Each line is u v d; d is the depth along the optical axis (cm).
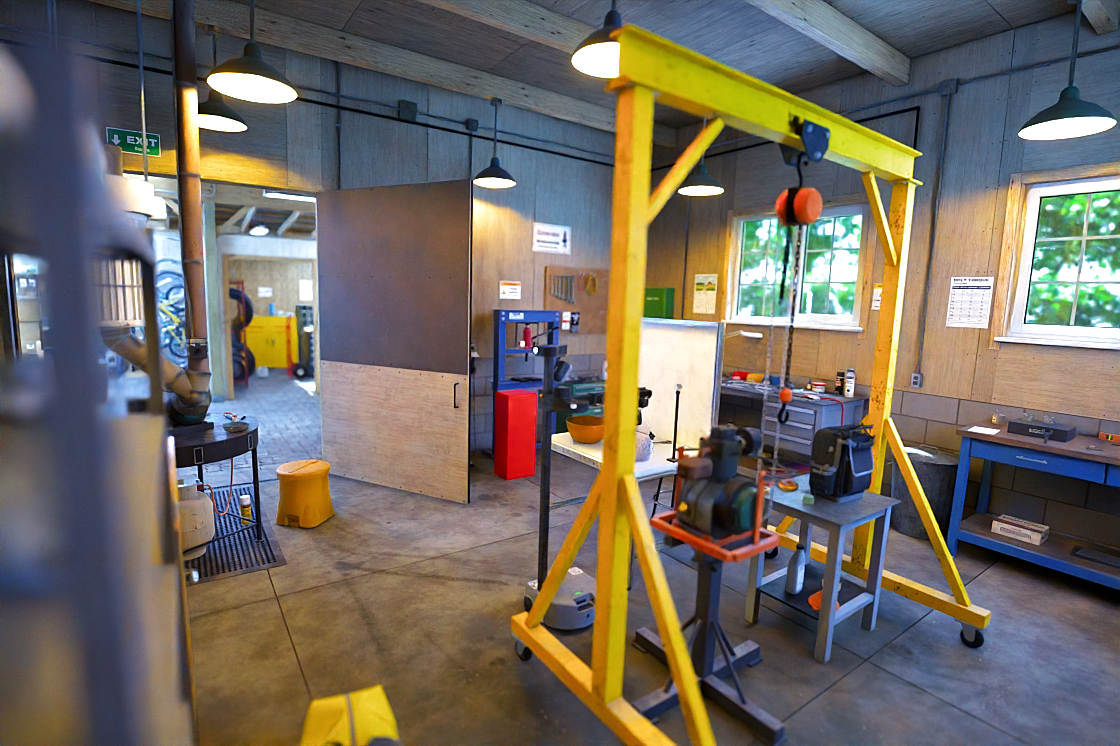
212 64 404.9
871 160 255.3
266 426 658.6
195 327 289.2
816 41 396.0
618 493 182.5
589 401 271.6
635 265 173.4
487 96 480.6
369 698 175.3
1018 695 228.6
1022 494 373.5
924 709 220.3
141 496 80.3
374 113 472.2
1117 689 231.9
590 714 214.7
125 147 382.0
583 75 474.8
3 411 56.7
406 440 440.3
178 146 276.1
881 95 434.7
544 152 580.9
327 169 461.5
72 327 32.4
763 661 250.0
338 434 472.4
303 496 374.8
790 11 324.3
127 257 127.0
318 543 355.1
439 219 402.3
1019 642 266.7
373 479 460.8
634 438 183.4
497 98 483.2
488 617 279.2
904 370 433.3
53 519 33.0
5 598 52.3
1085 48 332.0
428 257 410.3
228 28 363.6
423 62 442.1
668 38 401.8
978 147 383.2
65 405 32.6
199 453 300.7
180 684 145.2
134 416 130.3
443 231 402.0
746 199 544.7
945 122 396.7
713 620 224.9
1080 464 303.8
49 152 30.7
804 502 260.4
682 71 179.0
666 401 369.0
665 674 239.6
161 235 1034.2
